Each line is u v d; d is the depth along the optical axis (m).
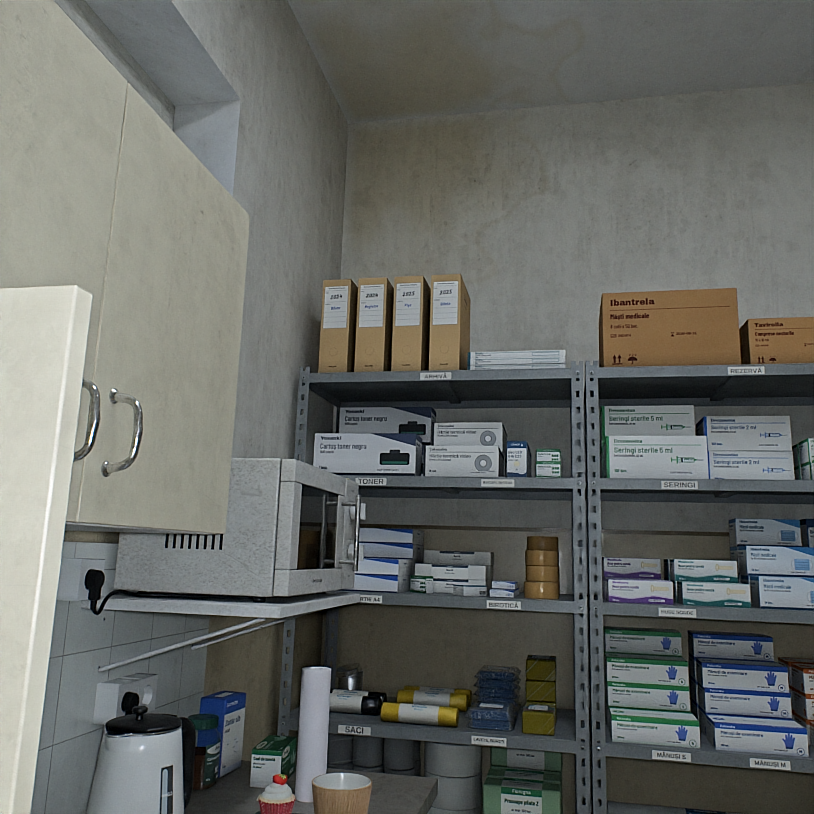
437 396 2.790
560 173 2.983
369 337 2.514
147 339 1.070
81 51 0.929
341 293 2.567
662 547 2.627
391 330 2.604
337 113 3.070
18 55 0.821
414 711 2.245
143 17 1.820
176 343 1.151
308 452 2.677
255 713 2.196
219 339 1.295
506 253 2.962
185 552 1.434
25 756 0.408
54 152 0.878
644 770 2.498
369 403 2.923
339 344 2.531
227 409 1.323
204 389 1.239
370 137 3.190
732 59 2.738
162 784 1.161
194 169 1.213
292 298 2.534
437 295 2.494
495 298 2.934
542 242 2.941
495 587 2.333
